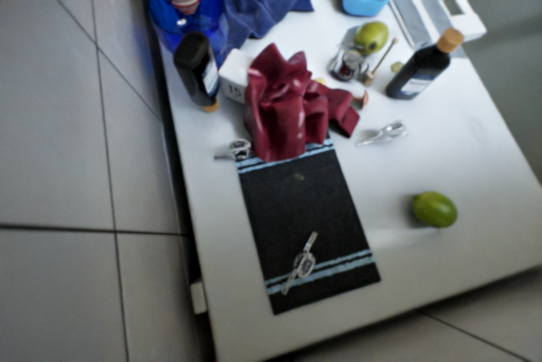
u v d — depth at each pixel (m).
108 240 0.230
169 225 0.398
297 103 0.360
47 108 0.194
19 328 0.133
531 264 0.397
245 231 0.388
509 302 0.370
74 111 0.227
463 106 0.475
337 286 0.368
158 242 0.340
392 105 0.467
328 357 0.358
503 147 0.454
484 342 0.297
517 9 0.757
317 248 0.382
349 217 0.398
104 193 0.242
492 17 0.828
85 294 0.185
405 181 0.425
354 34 0.509
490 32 0.845
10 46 0.173
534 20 0.724
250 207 0.394
